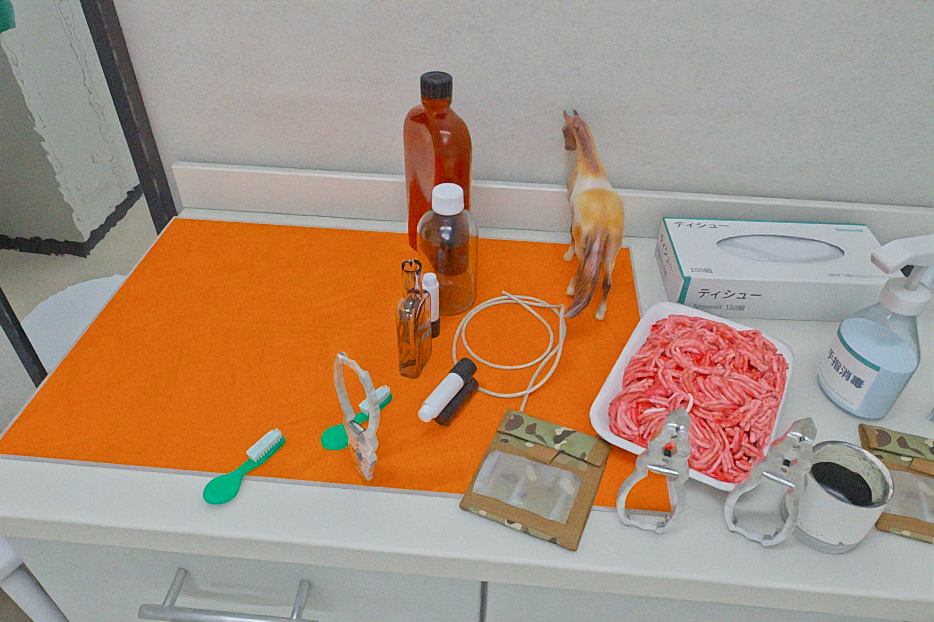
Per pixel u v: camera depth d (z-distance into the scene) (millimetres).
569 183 732
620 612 573
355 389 626
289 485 545
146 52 755
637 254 803
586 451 561
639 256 800
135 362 647
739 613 556
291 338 678
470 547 506
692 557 504
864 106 723
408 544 507
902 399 631
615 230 643
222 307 712
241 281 747
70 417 594
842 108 726
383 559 513
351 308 715
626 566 497
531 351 670
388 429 590
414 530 516
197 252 787
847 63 696
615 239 647
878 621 545
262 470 555
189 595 623
